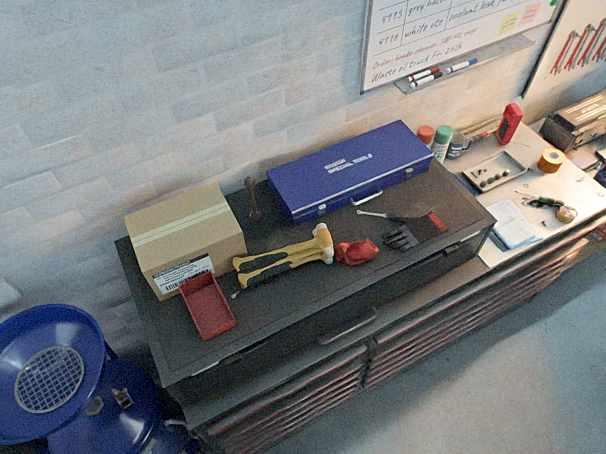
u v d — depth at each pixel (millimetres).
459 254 1583
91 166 1306
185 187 1547
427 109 1873
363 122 1738
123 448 1647
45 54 1030
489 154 2000
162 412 1826
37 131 1154
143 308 1376
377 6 1350
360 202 1543
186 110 1318
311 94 1504
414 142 1622
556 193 1859
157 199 1524
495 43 1738
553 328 2633
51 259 1500
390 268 1426
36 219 1354
